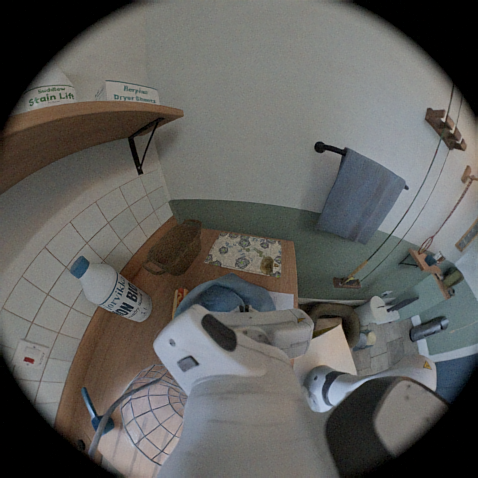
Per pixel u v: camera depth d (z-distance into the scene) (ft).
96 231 0.618
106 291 0.435
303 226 1.512
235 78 0.432
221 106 0.683
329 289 2.575
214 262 1.354
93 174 0.447
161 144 1.029
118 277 0.589
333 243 1.554
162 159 1.195
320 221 1.141
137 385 0.298
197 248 1.369
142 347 0.592
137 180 0.982
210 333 0.187
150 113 0.393
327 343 0.998
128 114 0.267
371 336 1.919
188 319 0.193
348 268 1.843
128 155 0.742
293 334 0.330
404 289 1.749
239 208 1.571
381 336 1.732
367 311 2.132
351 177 0.691
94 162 0.407
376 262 1.496
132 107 0.238
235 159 1.108
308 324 0.357
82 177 0.348
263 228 1.720
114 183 0.715
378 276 1.740
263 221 1.631
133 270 1.121
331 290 2.596
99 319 0.538
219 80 0.452
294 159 0.961
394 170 0.504
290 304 0.981
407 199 0.573
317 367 0.774
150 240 1.387
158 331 0.748
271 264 1.188
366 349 1.683
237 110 0.705
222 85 0.498
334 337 1.032
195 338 0.176
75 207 0.362
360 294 2.500
